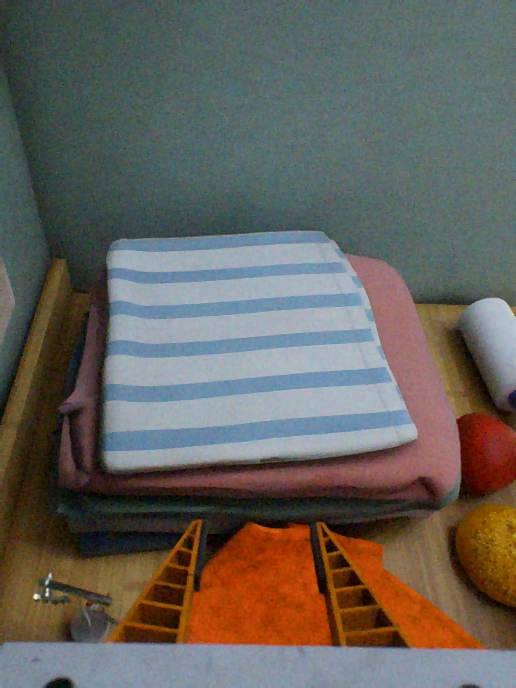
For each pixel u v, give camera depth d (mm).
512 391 515
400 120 482
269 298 459
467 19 427
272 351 421
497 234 575
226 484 361
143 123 474
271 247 503
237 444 363
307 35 430
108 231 552
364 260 517
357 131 487
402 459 376
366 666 122
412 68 451
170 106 464
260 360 415
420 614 386
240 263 486
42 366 492
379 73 453
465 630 404
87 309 583
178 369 403
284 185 523
